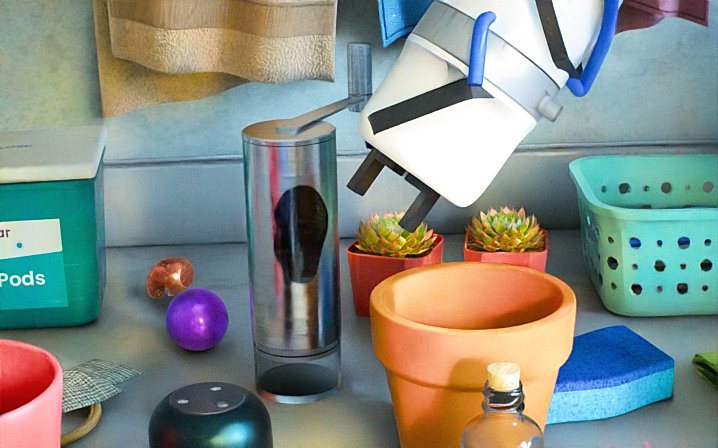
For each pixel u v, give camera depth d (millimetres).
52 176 876
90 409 784
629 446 730
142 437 757
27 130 978
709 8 1076
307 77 988
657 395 780
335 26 980
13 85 1062
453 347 643
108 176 1075
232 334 907
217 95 1076
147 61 960
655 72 1091
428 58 629
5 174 872
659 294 902
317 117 789
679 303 905
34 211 887
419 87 631
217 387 671
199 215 1089
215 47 976
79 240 899
